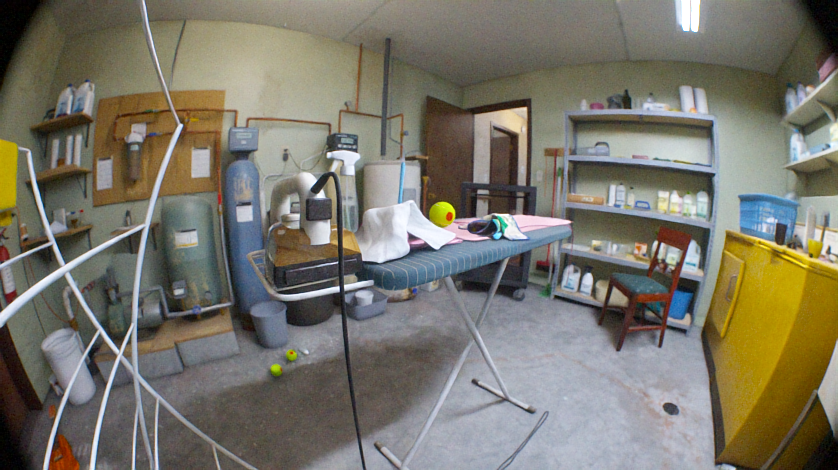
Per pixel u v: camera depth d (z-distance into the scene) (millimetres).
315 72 1900
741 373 536
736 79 893
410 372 1395
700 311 1542
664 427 747
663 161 1486
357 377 1325
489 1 1364
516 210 4657
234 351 1342
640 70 1619
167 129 1203
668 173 1680
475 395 1208
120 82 807
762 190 968
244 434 811
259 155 1769
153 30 833
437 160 2842
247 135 1434
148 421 641
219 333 1269
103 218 962
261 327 1433
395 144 2643
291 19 1474
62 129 516
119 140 907
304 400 1100
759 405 317
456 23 1711
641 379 1130
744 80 825
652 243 1888
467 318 727
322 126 2078
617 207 1885
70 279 215
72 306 761
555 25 1507
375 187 2148
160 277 1355
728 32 582
